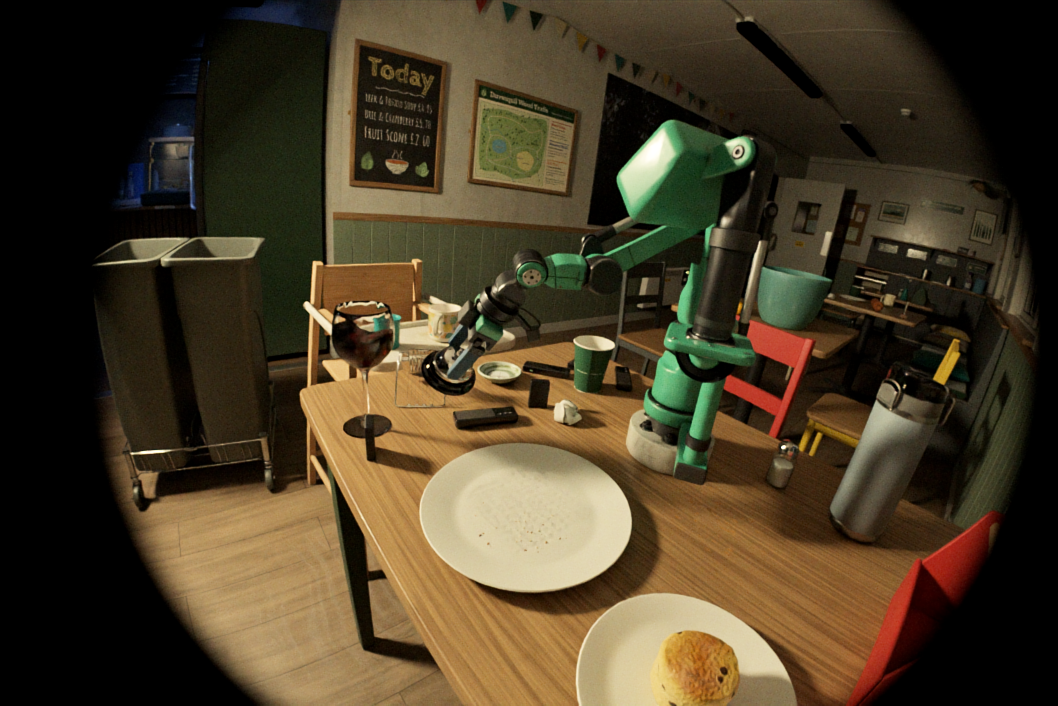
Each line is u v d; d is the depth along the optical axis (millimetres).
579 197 3467
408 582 410
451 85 2471
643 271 2420
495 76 2636
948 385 2257
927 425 464
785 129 5036
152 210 2966
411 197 2553
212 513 1285
